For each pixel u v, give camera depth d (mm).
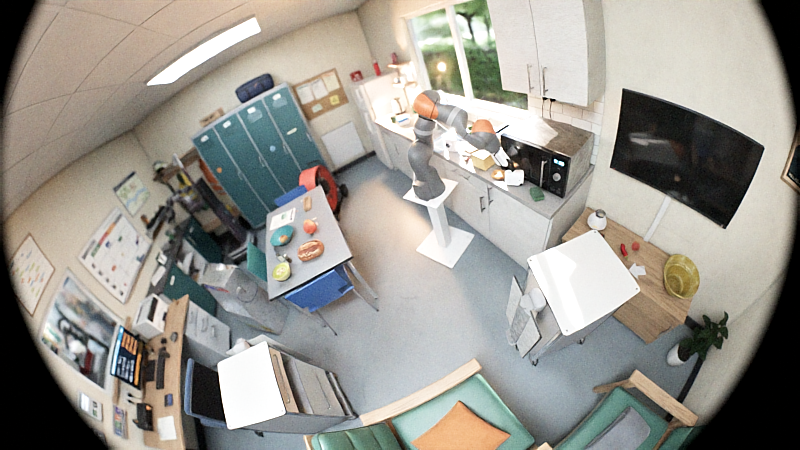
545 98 1357
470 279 1847
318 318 1889
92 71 410
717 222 412
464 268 1959
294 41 2958
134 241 1547
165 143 2500
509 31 1043
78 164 900
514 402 904
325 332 1749
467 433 574
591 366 861
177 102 2412
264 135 2880
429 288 1898
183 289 1741
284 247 1793
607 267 755
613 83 889
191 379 682
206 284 1493
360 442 519
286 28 2575
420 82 2844
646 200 934
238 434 822
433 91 1344
